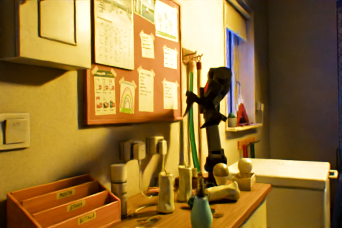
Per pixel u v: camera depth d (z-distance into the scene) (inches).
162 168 49.07
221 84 43.14
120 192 35.63
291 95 129.25
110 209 33.10
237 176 51.98
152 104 50.18
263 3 127.85
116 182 35.61
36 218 26.90
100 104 39.31
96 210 31.27
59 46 30.42
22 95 30.25
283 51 130.63
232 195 41.59
